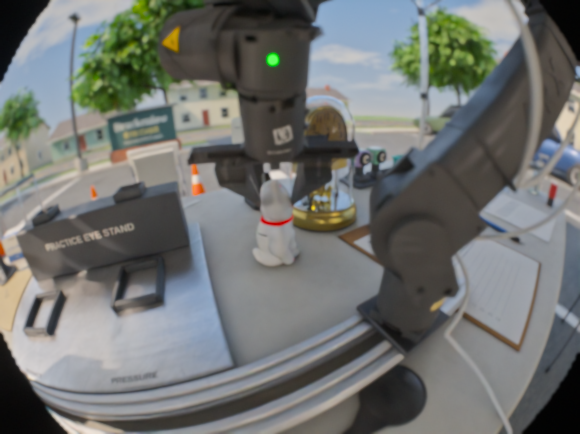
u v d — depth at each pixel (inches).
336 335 7.34
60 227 9.12
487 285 9.09
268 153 7.13
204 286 10.33
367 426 4.62
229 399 5.41
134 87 228.00
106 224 10.70
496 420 3.02
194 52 4.84
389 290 6.58
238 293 10.55
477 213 4.31
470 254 11.71
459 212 4.45
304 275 11.69
